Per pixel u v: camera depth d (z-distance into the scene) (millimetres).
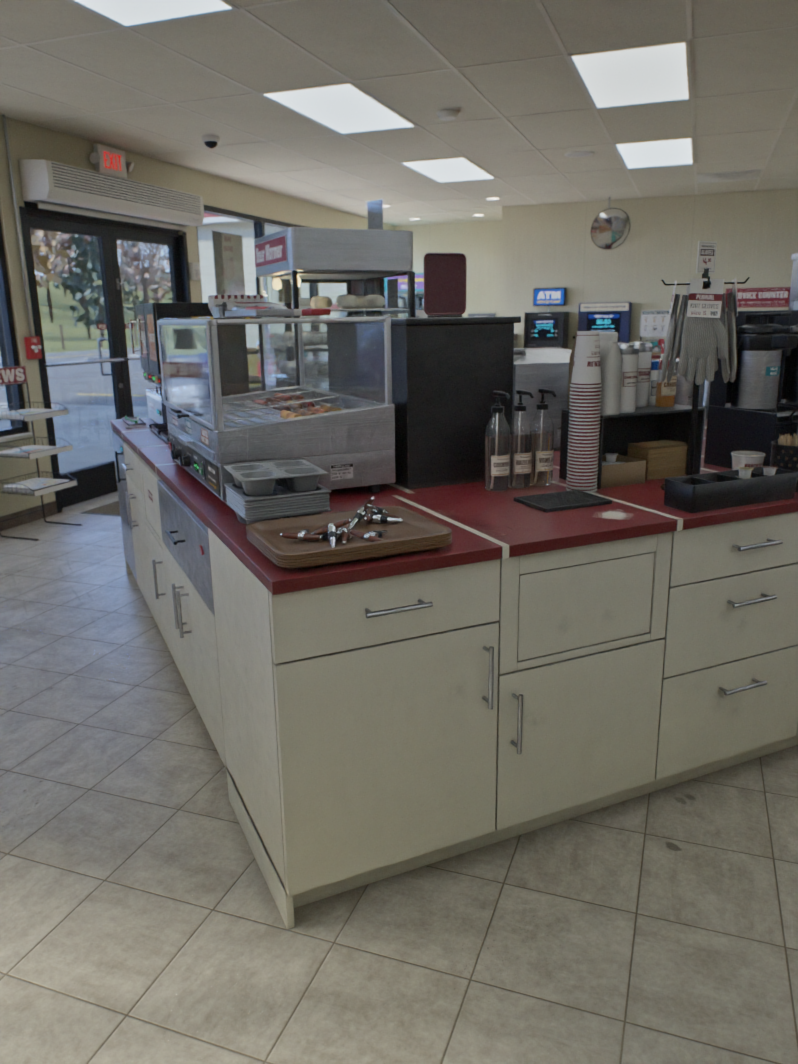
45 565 4674
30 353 5541
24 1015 1639
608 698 2099
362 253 3273
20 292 5465
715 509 2128
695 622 2172
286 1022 1613
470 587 1837
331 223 9902
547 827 2213
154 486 3014
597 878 2010
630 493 2341
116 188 5943
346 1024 1606
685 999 1652
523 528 1976
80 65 4239
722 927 1844
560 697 2028
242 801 2171
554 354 3072
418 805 1914
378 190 8579
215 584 2151
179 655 2939
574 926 1854
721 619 2213
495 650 1907
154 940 1832
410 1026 1599
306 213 9267
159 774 2502
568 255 9826
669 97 5044
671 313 2277
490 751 1970
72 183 5528
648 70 4475
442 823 1957
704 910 1897
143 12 3516
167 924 1880
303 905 1934
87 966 1761
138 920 1894
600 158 7007
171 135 5876
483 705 1929
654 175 7918
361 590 1719
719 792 2362
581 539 1918
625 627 2073
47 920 1899
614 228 9283
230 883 2013
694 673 2216
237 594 1915
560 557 1929
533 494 2348
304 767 1758
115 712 2903
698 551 2117
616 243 9416
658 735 2215
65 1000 1674
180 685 3110
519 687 1964
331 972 1735
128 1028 1605
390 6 3496
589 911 1900
